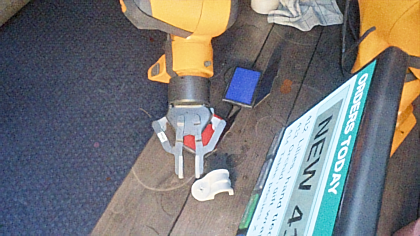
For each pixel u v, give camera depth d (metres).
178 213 0.680
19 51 2.143
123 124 1.853
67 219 1.585
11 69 2.066
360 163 0.288
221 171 0.683
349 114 0.352
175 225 0.667
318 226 0.293
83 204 1.621
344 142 0.329
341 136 0.342
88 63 2.088
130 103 1.927
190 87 0.584
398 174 0.720
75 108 1.912
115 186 1.665
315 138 0.402
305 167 0.384
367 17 0.530
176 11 0.505
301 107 0.811
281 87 0.842
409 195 0.696
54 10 2.341
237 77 0.844
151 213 0.680
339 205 0.280
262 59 0.893
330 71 0.869
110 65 2.079
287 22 0.950
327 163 0.339
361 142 0.302
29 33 2.225
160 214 0.679
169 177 0.720
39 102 1.936
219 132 0.597
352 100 0.363
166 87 1.985
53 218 1.589
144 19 0.499
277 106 0.813
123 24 2.268
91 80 2.018
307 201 0.335
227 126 0.711
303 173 0.381
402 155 0.743
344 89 0.401
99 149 1.774
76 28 2.249
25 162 1.741
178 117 0.593
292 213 0.353
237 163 0.735
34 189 1.665
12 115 1.892
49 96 1.958
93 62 2.092
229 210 0.681
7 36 2.211
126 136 1.813
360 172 0.282
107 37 2.205
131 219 0.674
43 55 2.125
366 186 0.275
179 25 0.527
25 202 1.632
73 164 1.731
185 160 0.740
